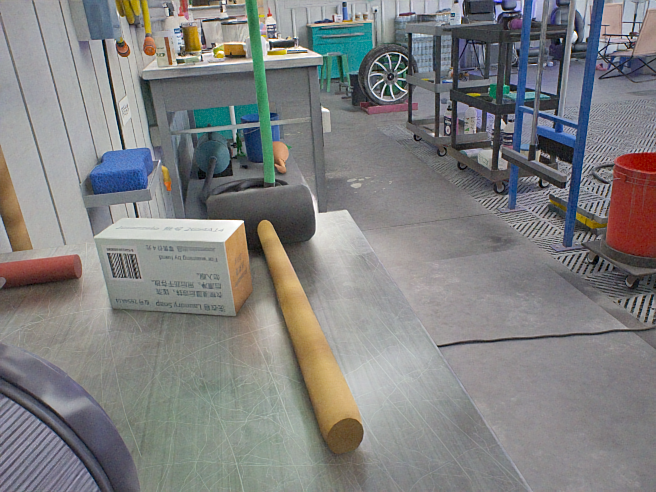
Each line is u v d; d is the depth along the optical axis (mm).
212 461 279
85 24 1258
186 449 288
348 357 354
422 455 274
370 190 3415
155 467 278
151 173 1318
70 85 1162
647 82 6415
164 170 1811
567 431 1464
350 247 511
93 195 1137
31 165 878
